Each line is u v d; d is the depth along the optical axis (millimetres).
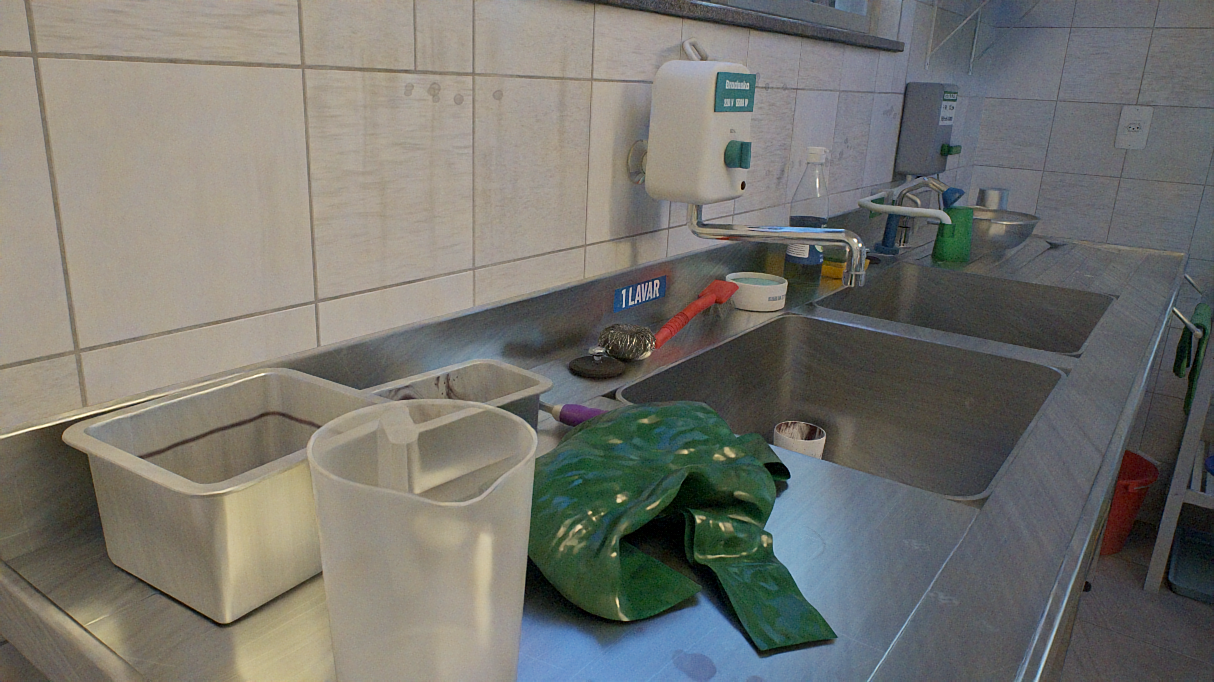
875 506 719
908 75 1975
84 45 575
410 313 865
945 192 1745
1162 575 2201
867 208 1719
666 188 1055
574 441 648
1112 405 985
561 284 1050
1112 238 2488
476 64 868
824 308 1364
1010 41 2533
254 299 718
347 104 753
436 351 883
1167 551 2182
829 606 577
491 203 929
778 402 1338
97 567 582
